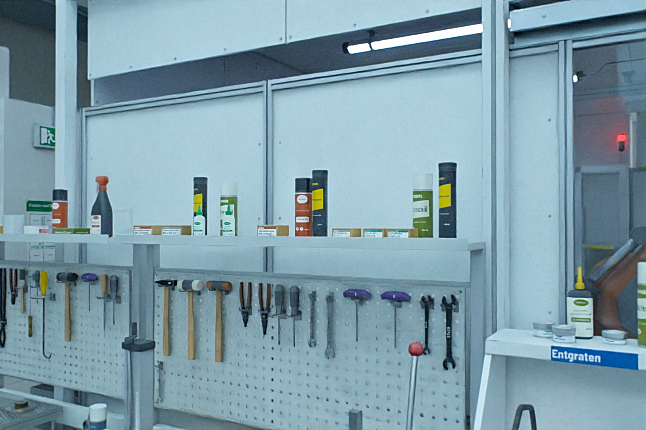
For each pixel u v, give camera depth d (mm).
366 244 1765
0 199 4306
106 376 2548
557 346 1500
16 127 4379
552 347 1506
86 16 8618
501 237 1793
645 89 4655
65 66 2819
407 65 2041
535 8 1759
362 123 2132
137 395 1994
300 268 2257
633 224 5777
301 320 2059
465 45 4027
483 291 1758
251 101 2380
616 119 6356
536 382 1696
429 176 1806
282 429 2096
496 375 1631
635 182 5781
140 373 1993
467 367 1934
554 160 1807
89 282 2578
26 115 4449
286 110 2296
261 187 2351
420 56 4288
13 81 8539
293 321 2044
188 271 2343
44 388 3116
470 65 1939
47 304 2750
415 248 1688
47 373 2746
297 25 2265
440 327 1812
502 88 1796
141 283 2474
